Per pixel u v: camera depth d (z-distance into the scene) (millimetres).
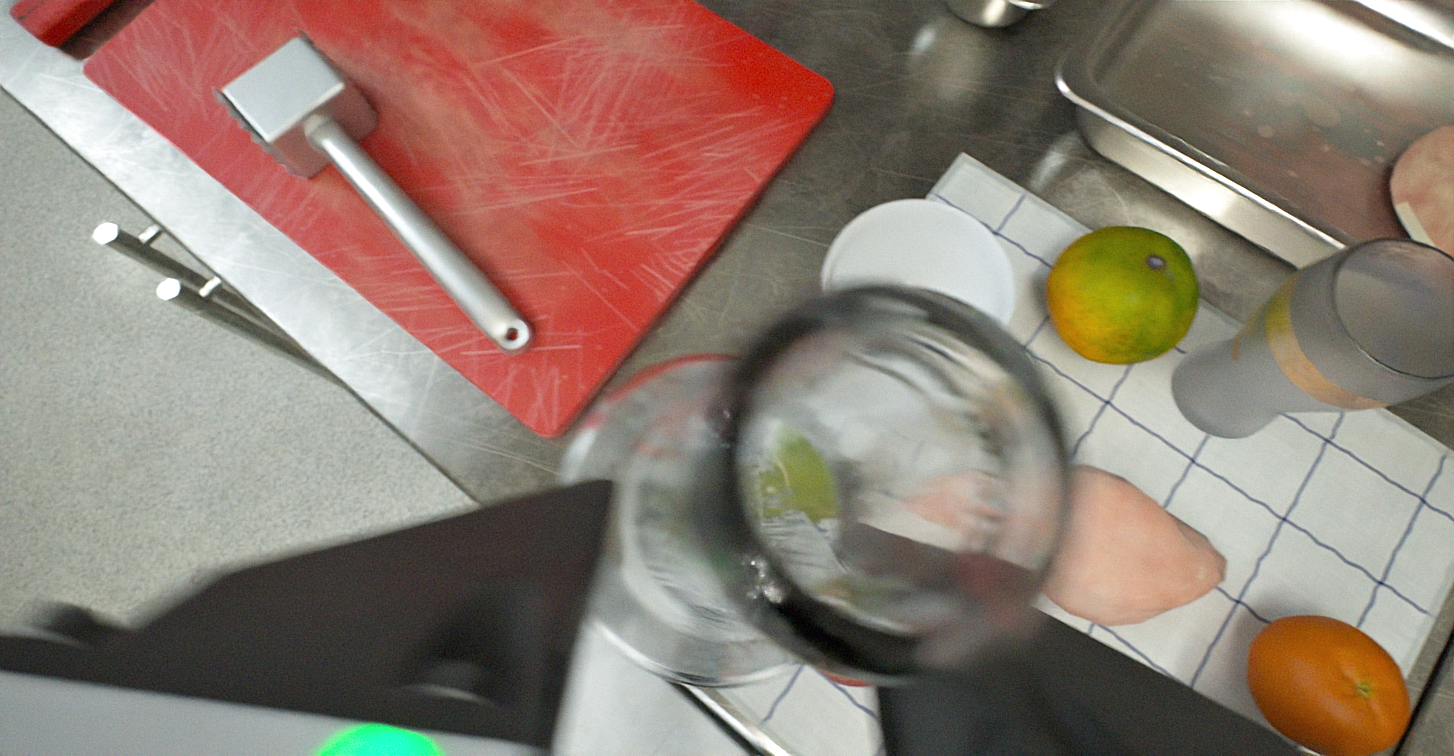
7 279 1506
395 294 454
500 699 59
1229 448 420
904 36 515
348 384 453
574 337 441
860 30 518
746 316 456
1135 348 394
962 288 432
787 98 486
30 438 1402
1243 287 450
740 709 389
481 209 469
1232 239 459
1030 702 71
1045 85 498
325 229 469
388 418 445
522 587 71
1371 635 388
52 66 535
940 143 488
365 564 69
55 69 534
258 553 1320
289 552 68
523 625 66
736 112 484
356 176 447
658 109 487
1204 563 384
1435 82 486
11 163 1591
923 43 512
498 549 78
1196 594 375
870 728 384
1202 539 399
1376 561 399
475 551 77
